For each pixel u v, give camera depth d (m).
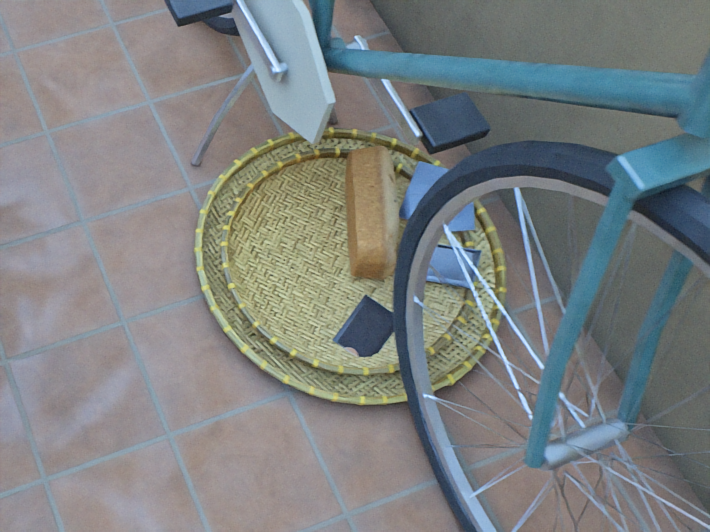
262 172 1.380
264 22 1.185
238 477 1.213
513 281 1.350
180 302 1.332
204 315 1.323
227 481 1.210
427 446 1.194
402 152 1.408
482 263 1.343
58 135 1.470
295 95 1.164
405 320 1.149
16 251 1.371
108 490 1.204
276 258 1.355
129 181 1.430
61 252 1.370
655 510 1.194
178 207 1.408
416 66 0.930
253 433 1.241
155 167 1.442
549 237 1.329
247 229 1.378
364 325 1.299
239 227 1.366
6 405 1.258
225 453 1.228
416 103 1.502
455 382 1.276
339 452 1.229
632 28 1.056
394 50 1.555
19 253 1.369
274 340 1.260
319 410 1.256
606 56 1.109
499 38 1.294
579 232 1.261
